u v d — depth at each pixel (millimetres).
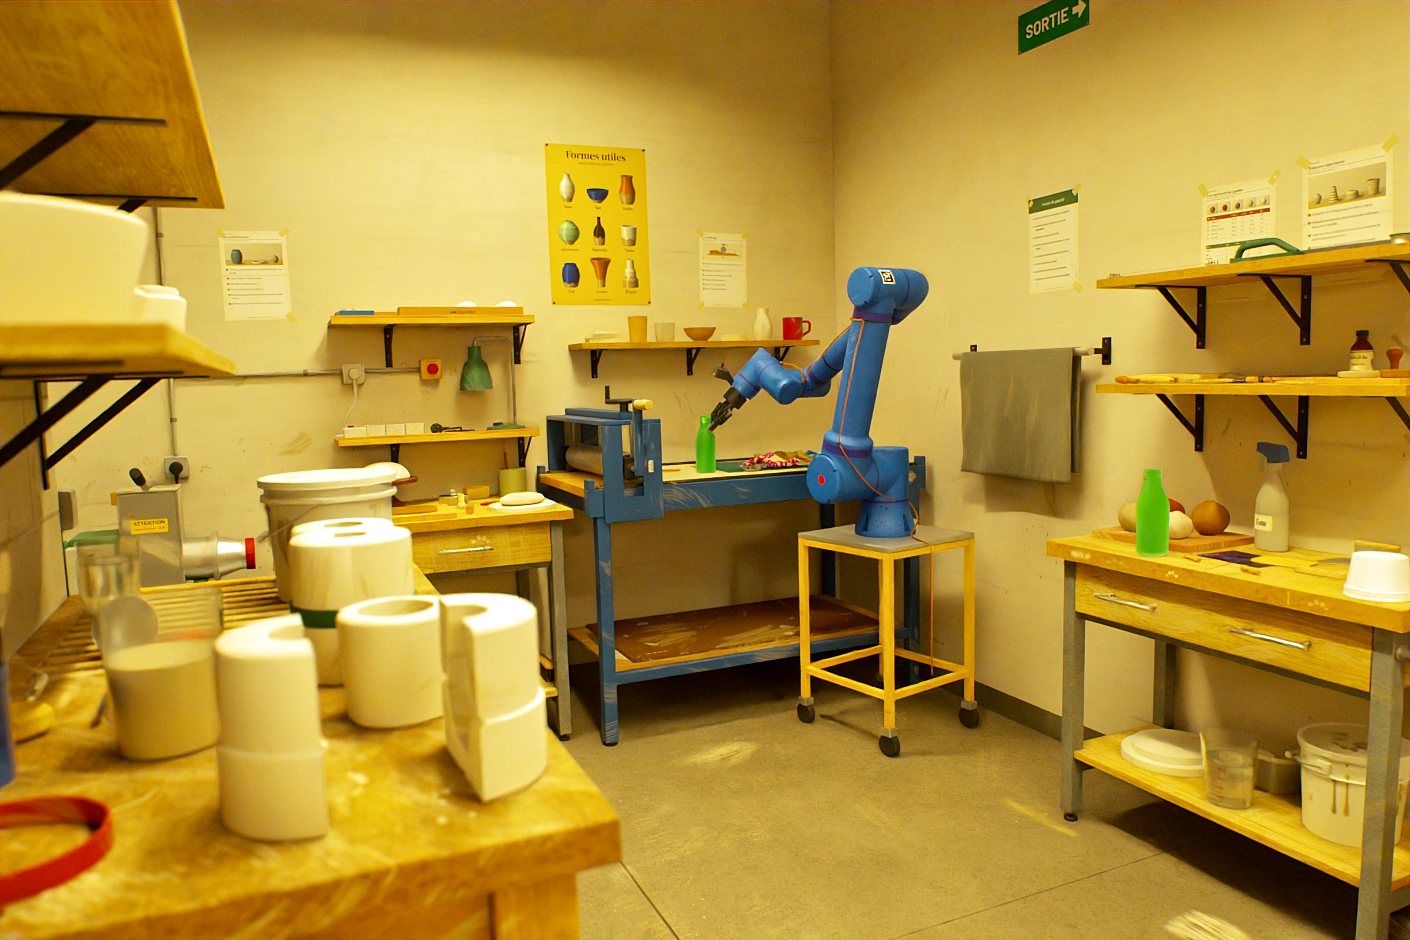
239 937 677
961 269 3409
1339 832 1977
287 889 688
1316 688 2306
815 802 2729
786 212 4047
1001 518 3304
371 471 1693
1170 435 2651
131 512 2871
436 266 3497
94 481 3114
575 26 3630
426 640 1002
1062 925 2080
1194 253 2541
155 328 628
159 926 655
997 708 3381
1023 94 3071
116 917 648
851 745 3138
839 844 2480
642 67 3748
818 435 4192
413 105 3420
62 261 653
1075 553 2438
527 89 3577
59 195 1549
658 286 3845
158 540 2906
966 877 2296
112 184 1498
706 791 2823
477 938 802
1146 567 2237
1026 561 3205
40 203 631
